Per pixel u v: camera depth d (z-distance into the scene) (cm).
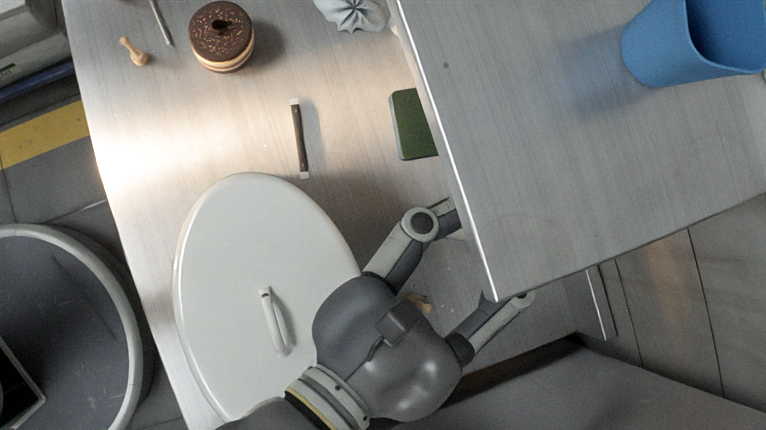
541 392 85.3
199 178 94.7
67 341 146.3
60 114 172.6
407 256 52.6
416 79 43.4
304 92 97.0
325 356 48.2
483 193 42.3
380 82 98.5
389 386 46.6
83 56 92.7
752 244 56.1
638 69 42.1
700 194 44.5
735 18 37.7
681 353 75.2
